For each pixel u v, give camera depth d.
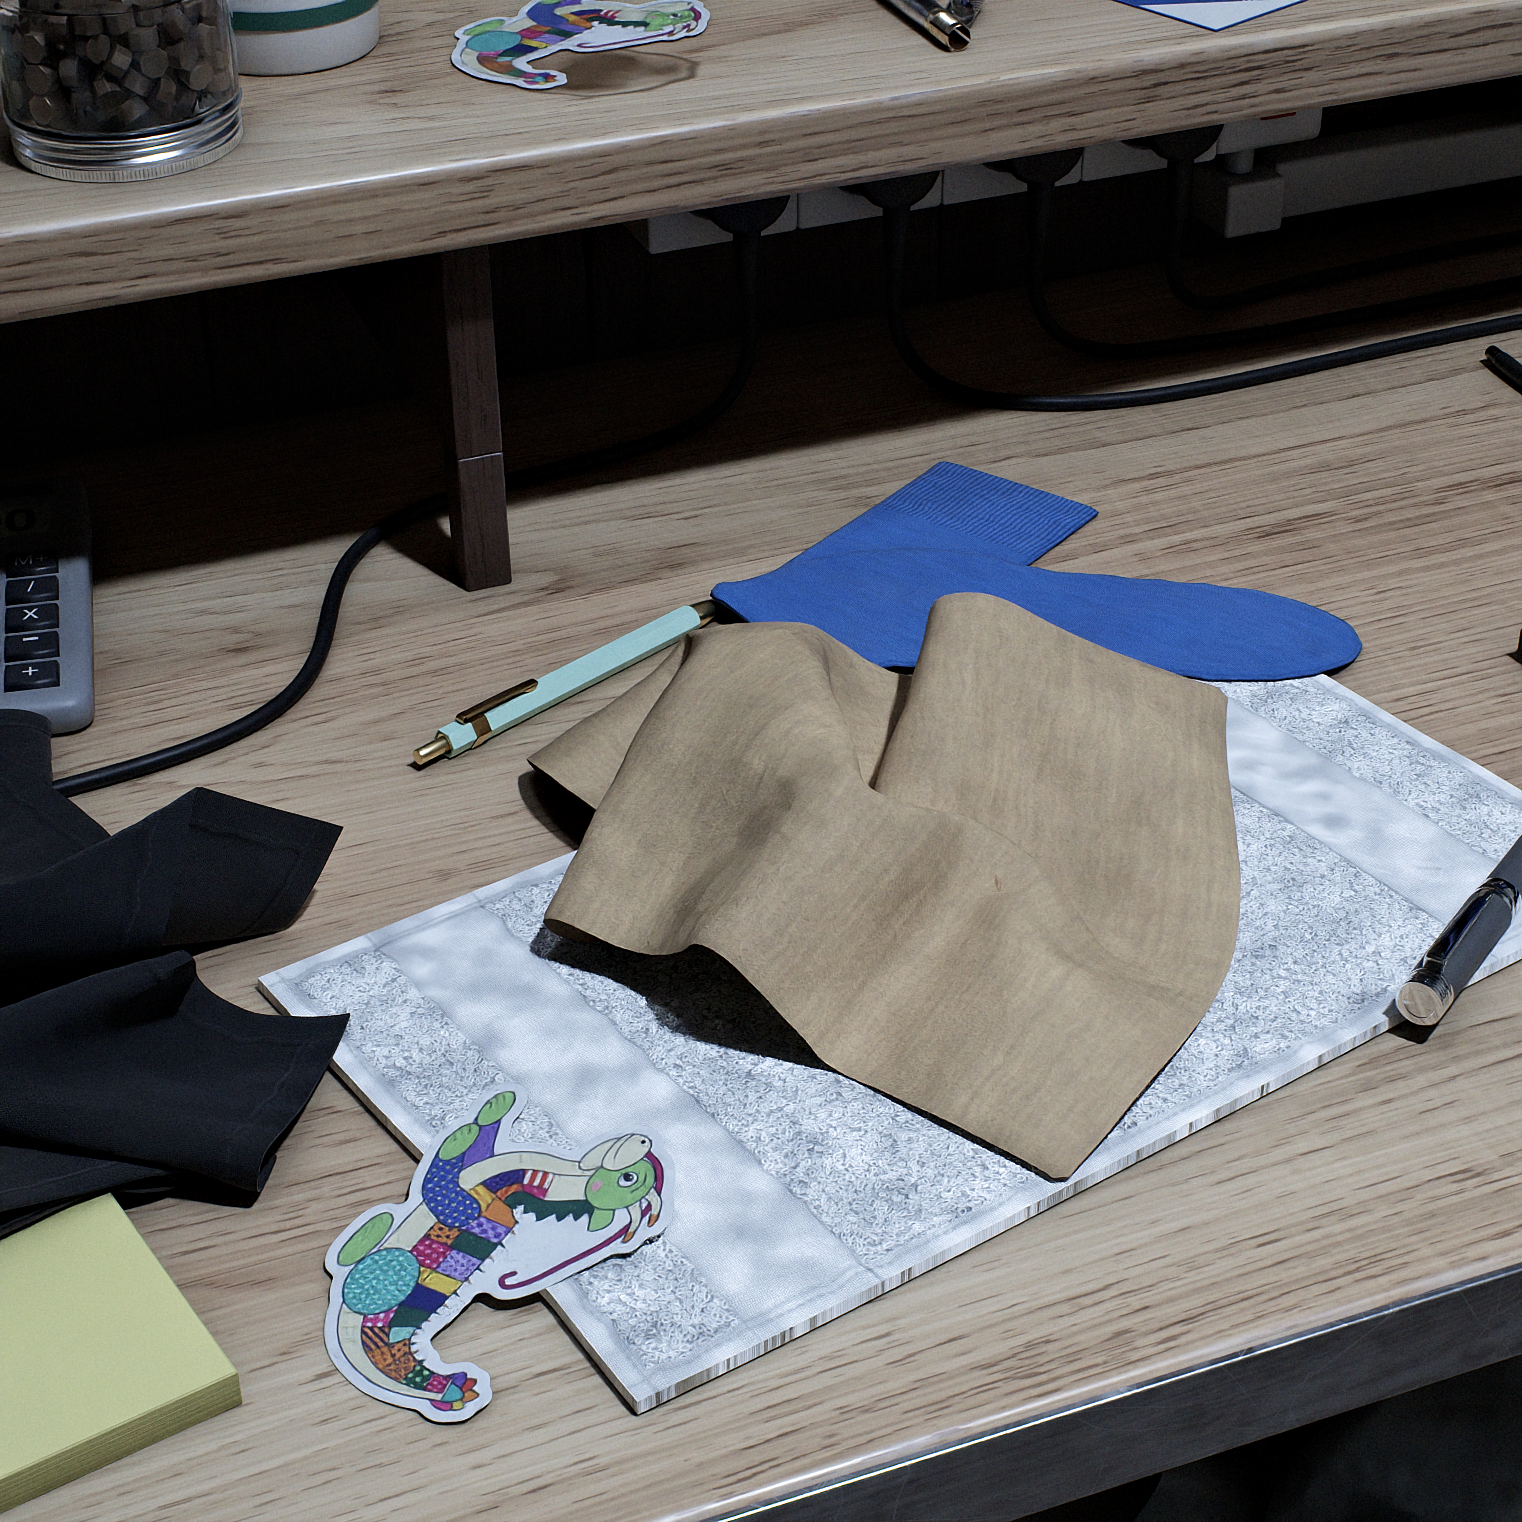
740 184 0.889
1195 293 1.151
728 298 1.115
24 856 0.807
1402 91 0.967
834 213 1.065
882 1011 0.735
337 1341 0.654
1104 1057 0.710
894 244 1.050
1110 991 0.728
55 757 0.868
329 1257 0.676
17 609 0.911
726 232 1.052
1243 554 0.966
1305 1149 0.706
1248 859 0.804
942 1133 0.706
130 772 0.855
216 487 1.019
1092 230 1.166
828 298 1.133
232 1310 0.664
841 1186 0.690
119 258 0.825
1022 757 0.811
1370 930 0.775
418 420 1.063
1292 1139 0.710
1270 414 1.056
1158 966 0.757
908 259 1.137
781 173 0.893
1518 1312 0.680
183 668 0.912
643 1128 0.701
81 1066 0.717
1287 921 0.779
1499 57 0.974
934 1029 0.726
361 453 1.041
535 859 0.818
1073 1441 0.641
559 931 0.771
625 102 0.890
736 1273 0.665
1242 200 1.145
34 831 0.818
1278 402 1.065
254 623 0.936
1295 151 1.166
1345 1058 0.736
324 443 1.048
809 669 0.791
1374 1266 0.671
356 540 0.973
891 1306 0.662
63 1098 0.701
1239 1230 0.682
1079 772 0.809
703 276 1.106
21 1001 0.711
